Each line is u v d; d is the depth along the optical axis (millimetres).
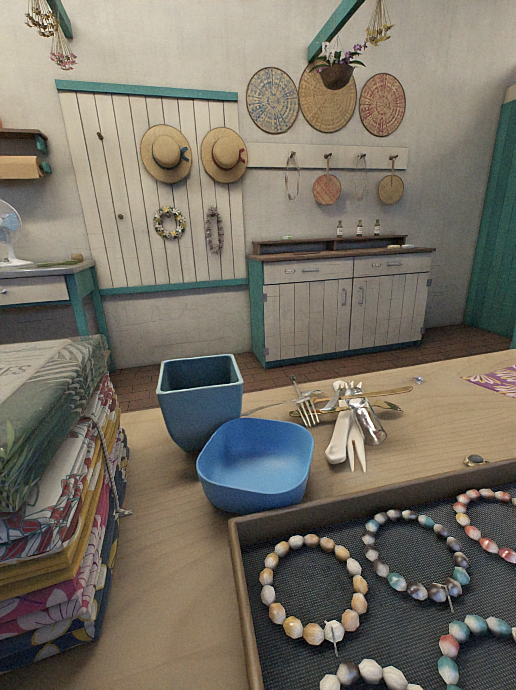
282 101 2335
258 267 2330
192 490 306
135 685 175
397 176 2703
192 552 247
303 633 181
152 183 2266
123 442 340
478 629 179
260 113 2321
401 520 257
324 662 174
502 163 2868
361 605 192
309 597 205
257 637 186
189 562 239
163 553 247
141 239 2359
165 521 274
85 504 201
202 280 2572
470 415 409
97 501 222
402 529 249
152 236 2373
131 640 194
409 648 179
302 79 2327
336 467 329
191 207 2383
